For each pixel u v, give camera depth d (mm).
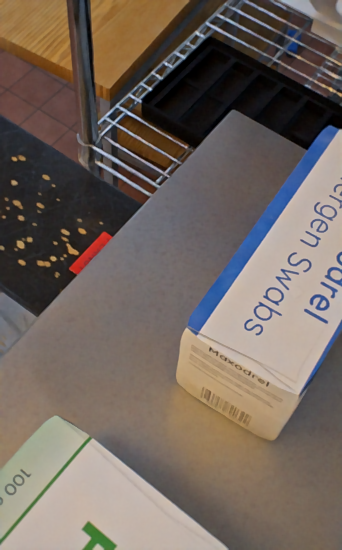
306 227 375
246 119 519
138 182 2355
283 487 381
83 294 435
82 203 646
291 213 379
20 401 397
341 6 832
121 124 2399
